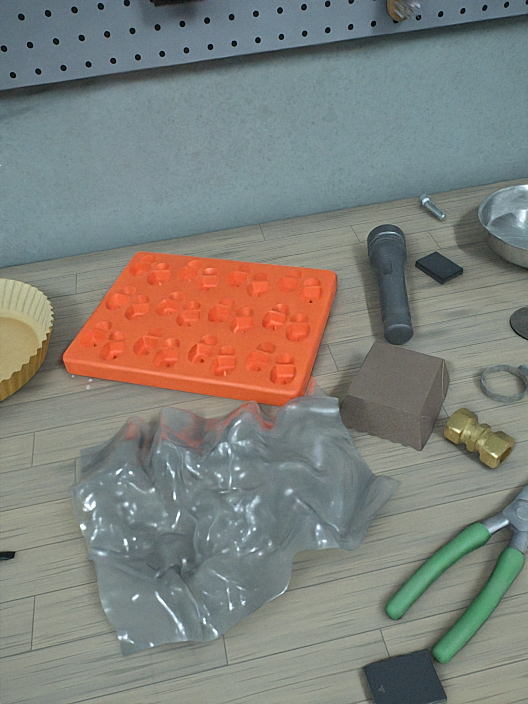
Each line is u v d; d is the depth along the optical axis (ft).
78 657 1.451
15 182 2.415
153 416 1.973
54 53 2.073
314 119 2.490
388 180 2.745
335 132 2.545
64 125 2.310
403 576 1.537
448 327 2.175
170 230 2.691
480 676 1.362
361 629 1.452
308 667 1.400
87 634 1.488
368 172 2.699
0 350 2.244
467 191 2.817
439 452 1.797
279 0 2.105
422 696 1.315
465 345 2.105
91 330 2.195
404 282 2.238
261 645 1.441
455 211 2.705
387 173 2.721
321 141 2.559
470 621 1.405
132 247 2.677
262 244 2.625
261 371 1.982
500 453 1.685
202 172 2.544
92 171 2.448
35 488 1.804
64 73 2.120
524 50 2.477
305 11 2.144
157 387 2.063
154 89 2.290
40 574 1.608
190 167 2.519
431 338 2.141
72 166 2.419
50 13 1.994
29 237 2.580
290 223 2.727
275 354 2.034
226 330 2.136
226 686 1.383
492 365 2.030
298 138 2.530
